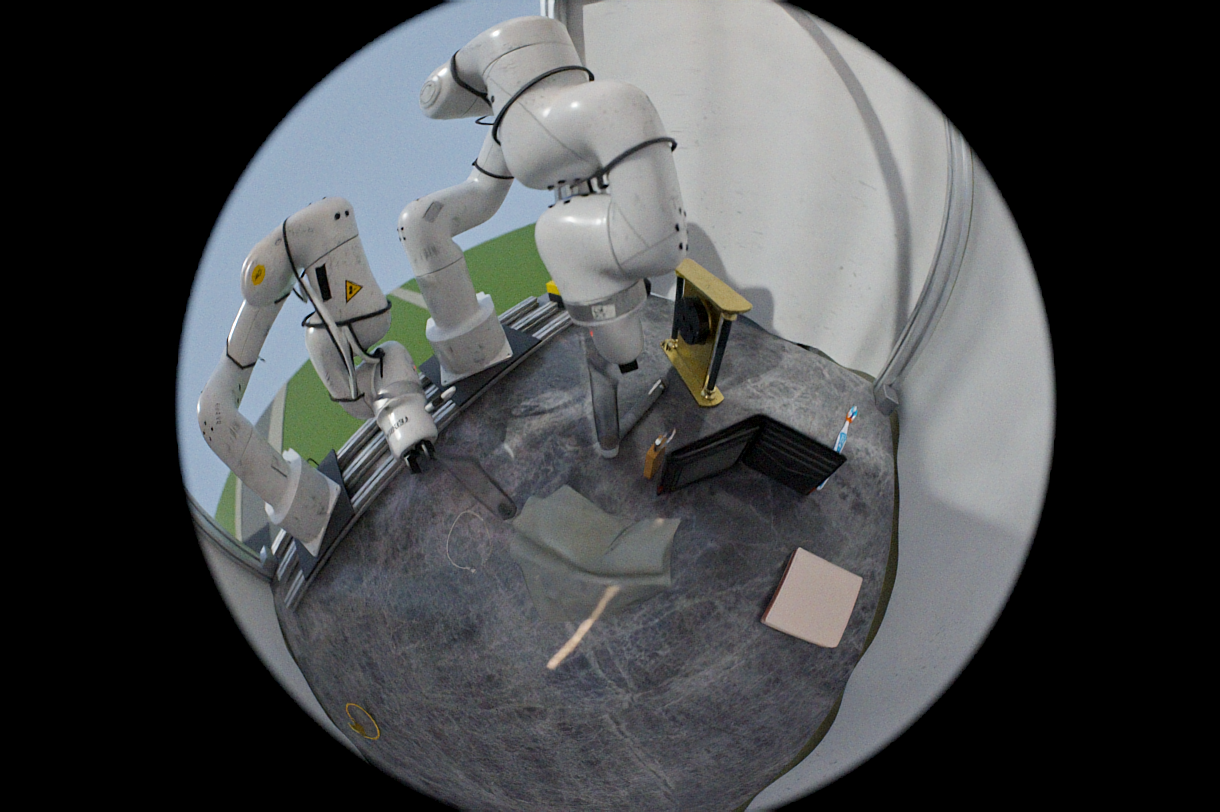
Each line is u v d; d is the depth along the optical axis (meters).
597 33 0.155
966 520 0.086
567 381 0.419
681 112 0.275
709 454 0.248
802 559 0.212
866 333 0.358
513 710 0.129
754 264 0.448
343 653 0.107
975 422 0.110
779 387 0.394
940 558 0.104
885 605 0.167
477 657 0.167
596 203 0.164
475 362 0.392
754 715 0.111
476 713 0.117
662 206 0.145
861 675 0.089
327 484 0.247
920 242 0.187
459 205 0.263
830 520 0.246
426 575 0.222
